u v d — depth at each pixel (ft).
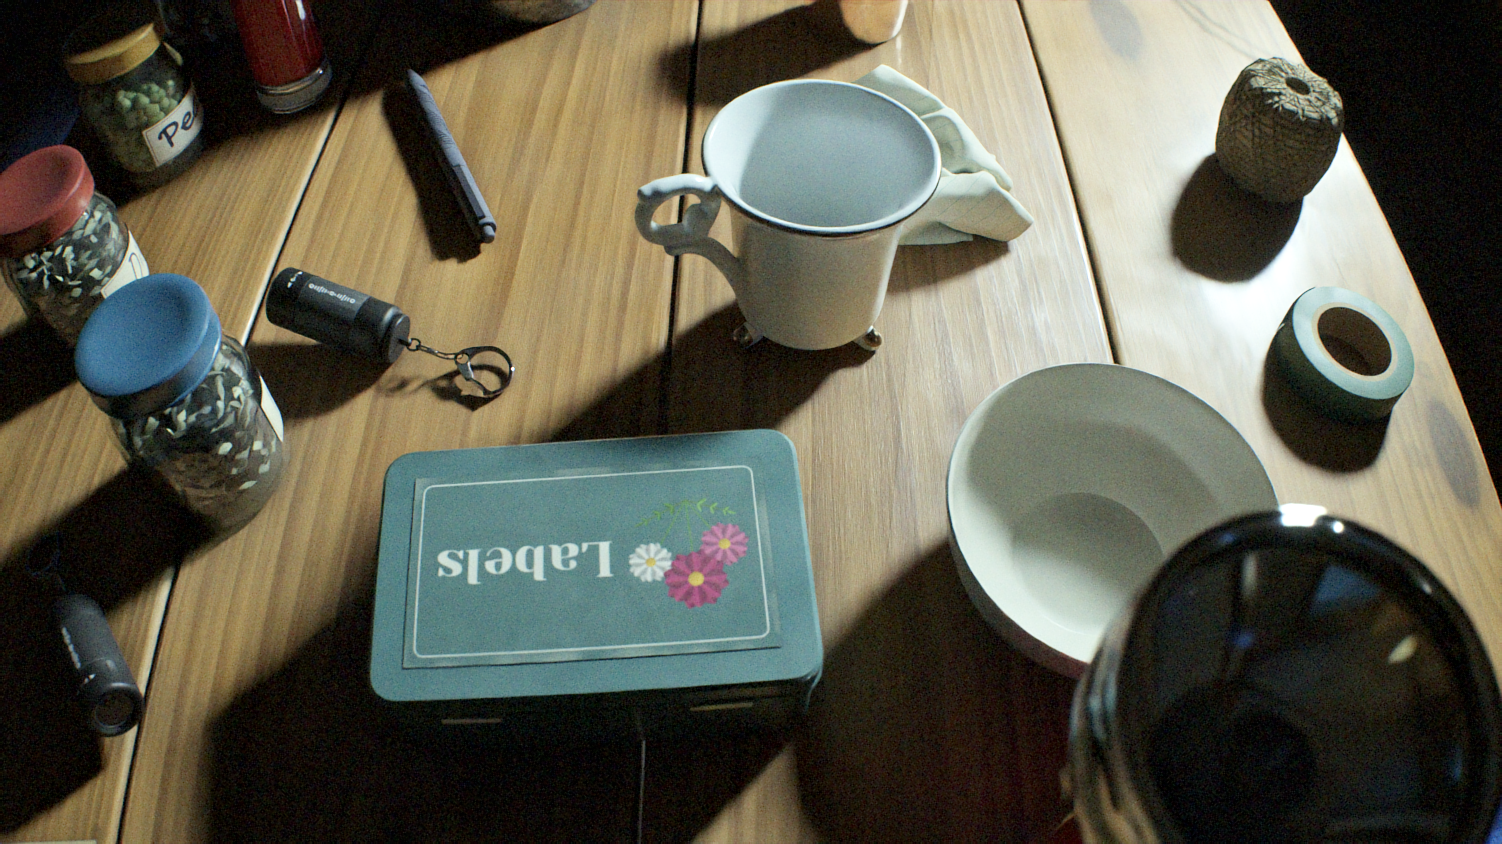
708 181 1.156
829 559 1.241
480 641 0.990
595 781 1.084
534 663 0.981
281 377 1.360
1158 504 1.254
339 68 1.744
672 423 1.339
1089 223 1.573
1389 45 6.343
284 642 1.150
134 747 1.070
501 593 1.019
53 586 1.165
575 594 1.022
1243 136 1.551
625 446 1.120
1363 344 1.442
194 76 1.746
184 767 1.054
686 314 1.437
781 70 1.748
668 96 1.700
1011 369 1.406
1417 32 6.517
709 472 1.104
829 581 1.225
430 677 0.968
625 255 1.496
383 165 1.596
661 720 1.049
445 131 1.592
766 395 1.368
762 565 1.047
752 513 1.079
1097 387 1.245
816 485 1.296
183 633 1.146
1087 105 1.739
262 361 1.374
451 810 1.056
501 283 1.460
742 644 1.000
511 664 0.980
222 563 1.201
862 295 1.281
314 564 1.208
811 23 1.804
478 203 1.489
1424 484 1.328
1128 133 1.703
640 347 1.404
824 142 1.308
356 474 1.280
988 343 1.429
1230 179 1.656
